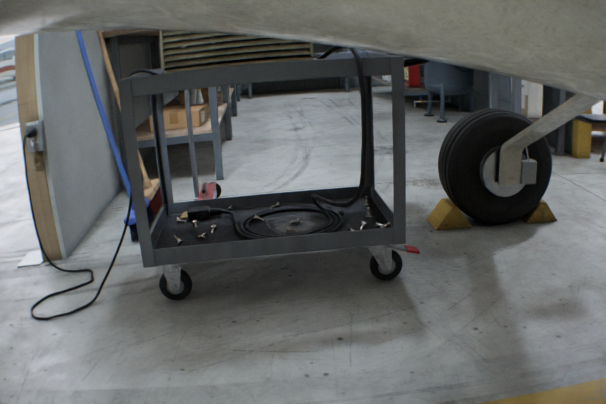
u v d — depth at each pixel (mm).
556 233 2020
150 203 2350
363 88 1376
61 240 1967
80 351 1379
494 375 1223
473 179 2024
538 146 1994
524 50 435
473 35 425
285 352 1359
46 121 1808
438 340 1377
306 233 1670
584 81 476
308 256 1910
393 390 1197
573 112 1477
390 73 1416
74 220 2119
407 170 2944
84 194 2269
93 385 1236
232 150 3661
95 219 2417
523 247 1905
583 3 351
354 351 1350
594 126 3487
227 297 1648
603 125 3549
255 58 1475
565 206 2318
